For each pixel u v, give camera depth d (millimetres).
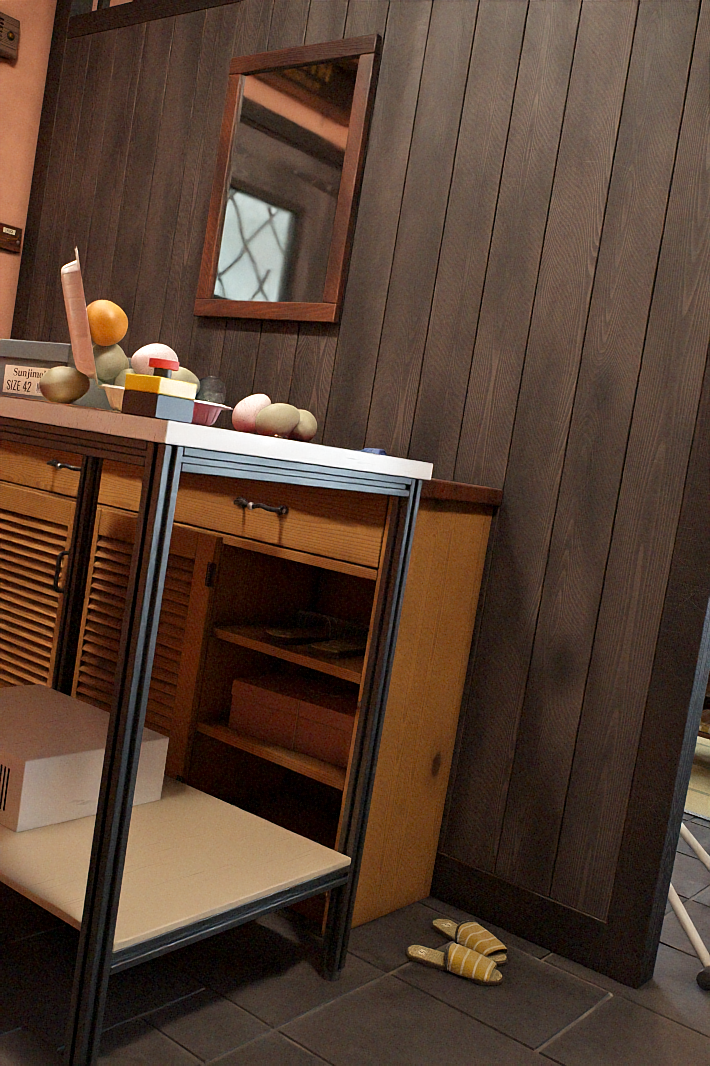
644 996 1899
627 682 1958
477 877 2138
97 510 2383
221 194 2661
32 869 1525
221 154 2668
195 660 2163
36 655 2518
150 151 2881
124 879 1541
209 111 2741
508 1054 1636
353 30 2445
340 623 2138
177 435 1276
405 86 2343
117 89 2987
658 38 1973
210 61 2748
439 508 1992
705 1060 1705
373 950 1921
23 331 3217
